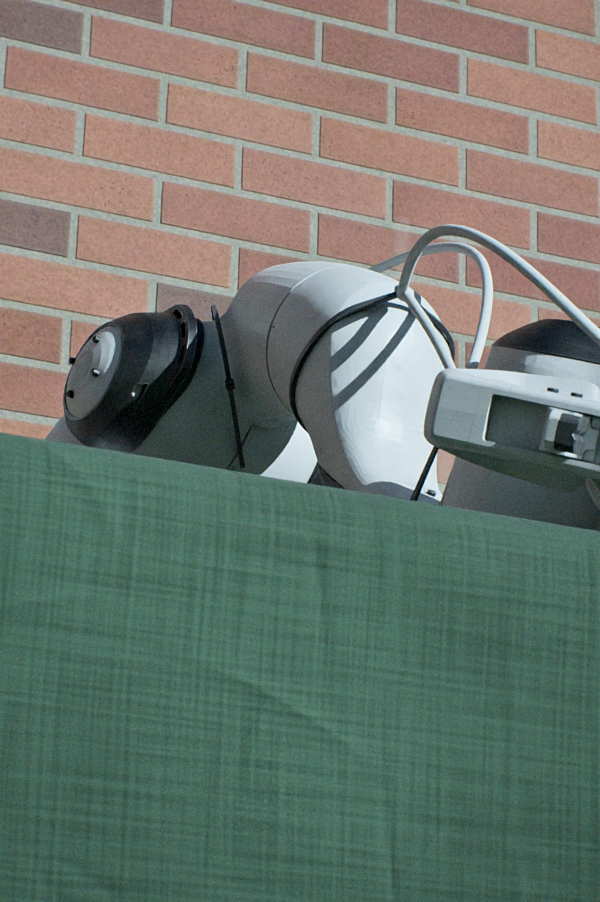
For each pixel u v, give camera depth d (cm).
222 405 158.2
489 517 79.7
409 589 77.1
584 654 79.0
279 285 153.3
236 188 311.7
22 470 73.1
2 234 296.2
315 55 323.6
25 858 69.5
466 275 321.5
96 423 157.5
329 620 75.7
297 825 73.1
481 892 75.2
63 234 299.5
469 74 332.8
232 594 74.7
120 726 72.1
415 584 77.2
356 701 75.4
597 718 78.6
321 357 146.0
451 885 74.8
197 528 74.8
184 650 73.6
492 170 328.9
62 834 70.2
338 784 74.2
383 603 76.6
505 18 338.6
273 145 316.2
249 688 74.1
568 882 76.5
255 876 72.0
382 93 325.9
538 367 126.9
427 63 330.6
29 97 304.1
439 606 77.3
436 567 77.6
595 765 78.1
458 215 324.2
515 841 76.2
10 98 303.0
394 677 76.1
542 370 126.8
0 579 71.9
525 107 334.8
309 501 76.9
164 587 73.9
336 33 326.2
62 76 307.0
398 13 331.5
